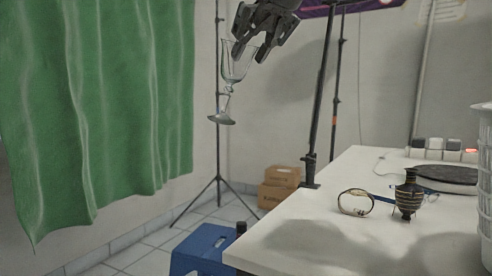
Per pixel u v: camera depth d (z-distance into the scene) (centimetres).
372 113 239.6
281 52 266.9
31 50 127.2
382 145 240.2
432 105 219.9
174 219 256.7
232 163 313.6
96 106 153.3
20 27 120.3
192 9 198.8
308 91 261.1
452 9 206.5
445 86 214.6
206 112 276.8
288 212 82.7
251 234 71.4
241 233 123.1
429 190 91.8
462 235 70.6
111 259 203.4
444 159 127.7
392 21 222.9
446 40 210.3
